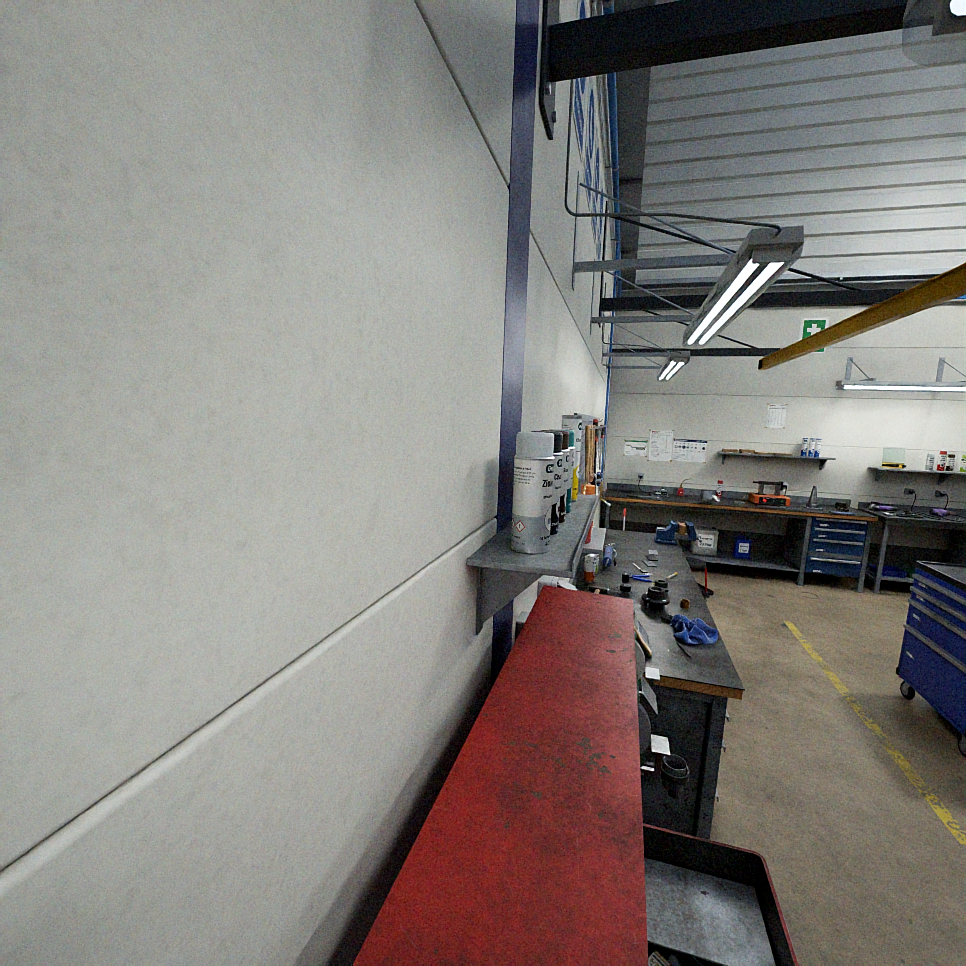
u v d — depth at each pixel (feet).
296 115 1.006
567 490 3.525
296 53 0.991
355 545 1.371
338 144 1.153
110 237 0.668
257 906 1.069
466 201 2.033
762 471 19.711
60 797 0.656
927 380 17.676
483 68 2.113
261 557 1.008
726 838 6.750
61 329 0.619
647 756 6.141
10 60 0.543
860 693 10.613
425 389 1.766
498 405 2.795
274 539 1.042
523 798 1.550
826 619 14.738
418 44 1.508
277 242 0.983
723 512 18.337
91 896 0.706
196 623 0.859
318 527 1.194
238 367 0.910
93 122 0.634
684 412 20.279
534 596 4.634
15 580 0.590
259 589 1.009
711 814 5.834
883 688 10.845
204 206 0.810
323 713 1.274
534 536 2.493
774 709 9.919
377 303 1.389
